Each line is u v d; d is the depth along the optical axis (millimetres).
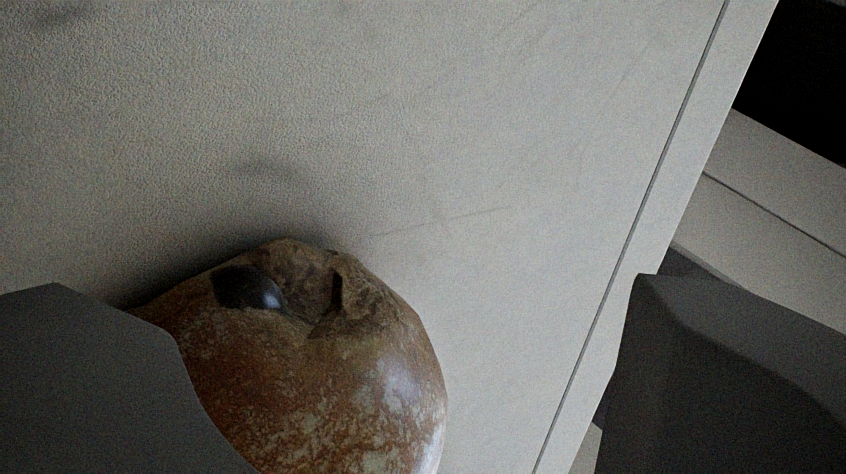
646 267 473
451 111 317
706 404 138
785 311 153
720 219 1353
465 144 332
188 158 265
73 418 108
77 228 257
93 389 113
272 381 271
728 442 135
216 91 256
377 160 310
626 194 418
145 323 130
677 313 146
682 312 147
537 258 407
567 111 355
